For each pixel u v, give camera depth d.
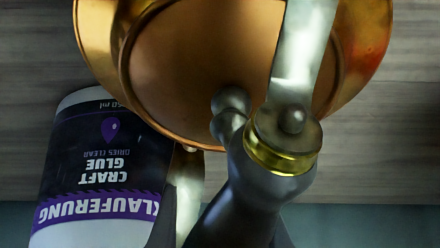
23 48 0.462
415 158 0.509
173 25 0.313
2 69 0.471
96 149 0.441
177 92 0.326
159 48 0.318
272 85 0.252
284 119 0.243
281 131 0.244
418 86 0.475
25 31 0.455
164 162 0.438
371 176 0.519
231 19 0.309
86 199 0.420
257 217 0.259
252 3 0.309
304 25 0.253
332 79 0.332
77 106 0.466
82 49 0.356
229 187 0.259
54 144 0.454
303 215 0.537
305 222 0.533
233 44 0.312
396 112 0.487
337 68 0.329
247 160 0.246
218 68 0.316
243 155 0.247
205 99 0.325
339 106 0.372
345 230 0.529
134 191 0.422
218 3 0.308
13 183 0.528
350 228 0.530
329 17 0.254
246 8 0.309
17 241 0.525
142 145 0.442
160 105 0.335
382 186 0.525
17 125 0.497
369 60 0.353
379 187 0.525
